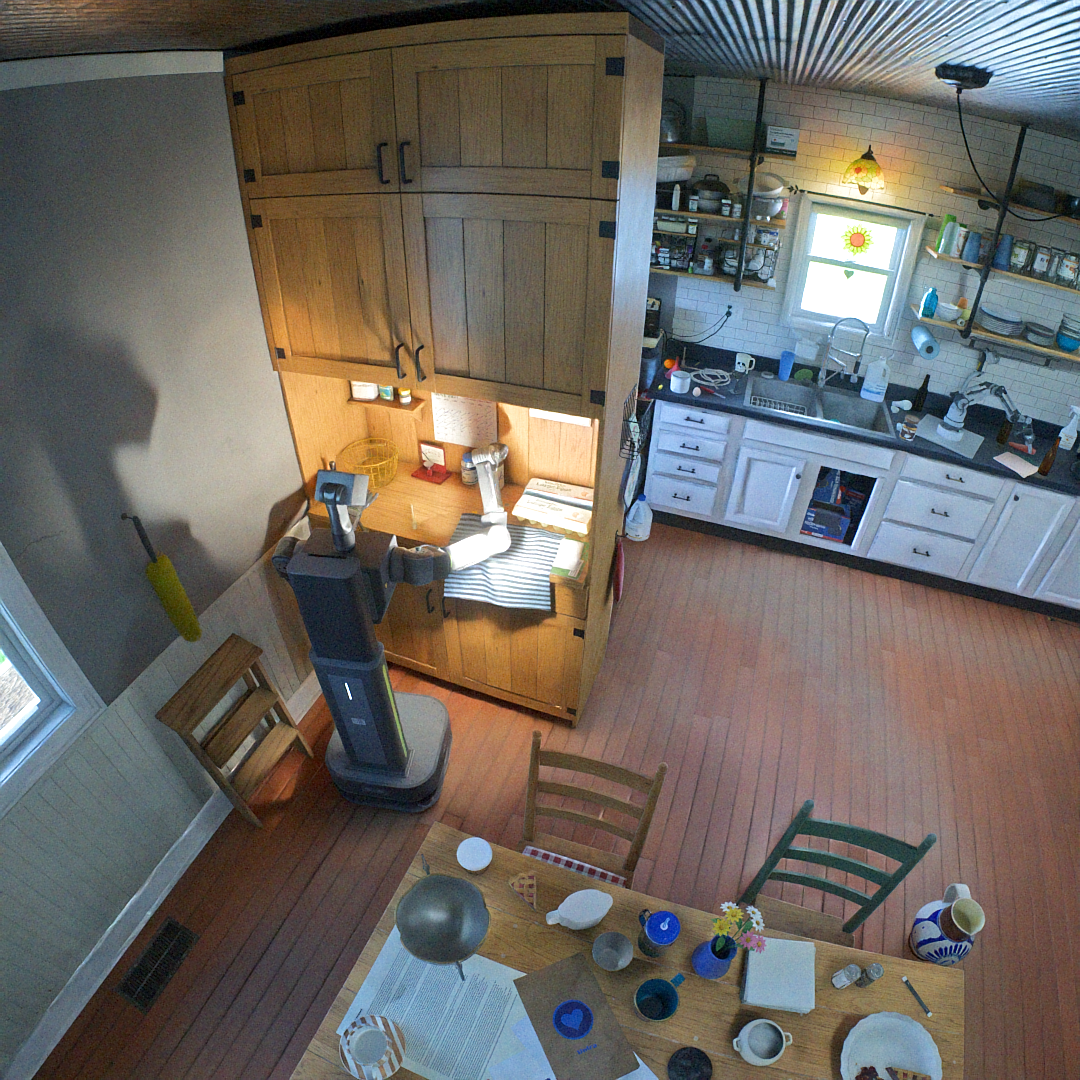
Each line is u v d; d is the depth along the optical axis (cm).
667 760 246.8
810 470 314.5
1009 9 63.4
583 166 129.5
